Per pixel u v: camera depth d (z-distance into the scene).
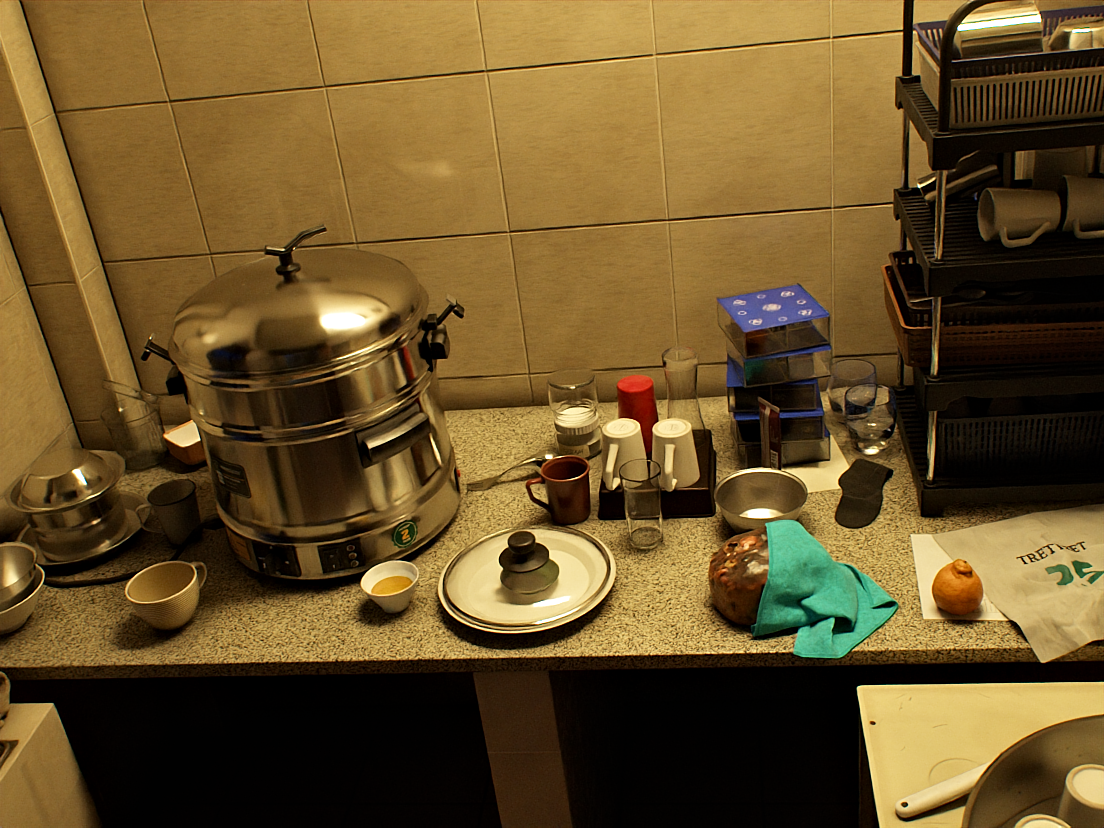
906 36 1.873
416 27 2.067
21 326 2.259
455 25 2.058
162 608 1.808
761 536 1.739
